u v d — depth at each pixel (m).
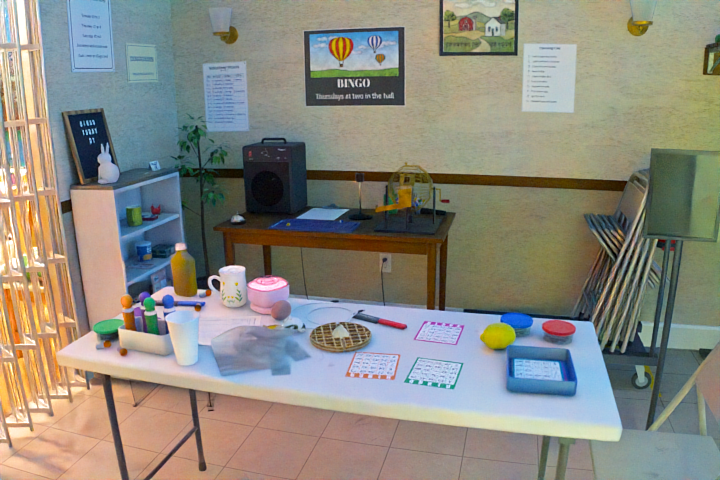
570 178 3.084
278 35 3.309
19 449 2.307
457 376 1.430
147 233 3.321
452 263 3.396
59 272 2.742
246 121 3.502
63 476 2.149
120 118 3.075
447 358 1.528
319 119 3.380
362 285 3.587
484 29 2.995
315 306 1.907
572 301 3.262
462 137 3.189
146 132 3.320
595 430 1.201
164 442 2.401
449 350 1.574
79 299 2.846
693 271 3.031
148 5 3.219
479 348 1.580
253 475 2.195
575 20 2.866
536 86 3.007
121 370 1.514
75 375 2.831
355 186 3.430
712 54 2.698
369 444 2.393
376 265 3.527
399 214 3.223
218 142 3.592
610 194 3.052
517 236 3.252
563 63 2.938
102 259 2.765
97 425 2.513
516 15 2.920
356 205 3.460
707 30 2.699
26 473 2.153
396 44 3.144
